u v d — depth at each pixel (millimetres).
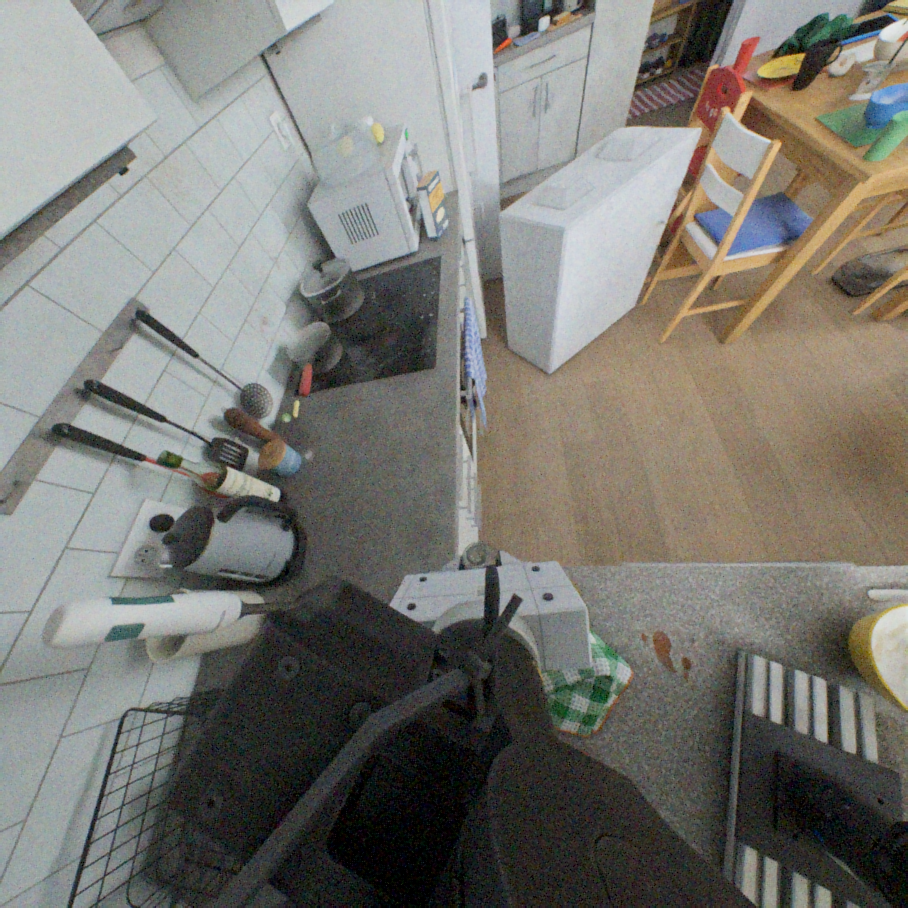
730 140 931
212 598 351
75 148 242
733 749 314
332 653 69
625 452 1359
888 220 1413
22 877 337
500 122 2172
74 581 416
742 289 1516
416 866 59
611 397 1497
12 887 329
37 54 220
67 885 372
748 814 272
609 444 1399
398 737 60
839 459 1076
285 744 59
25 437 378
